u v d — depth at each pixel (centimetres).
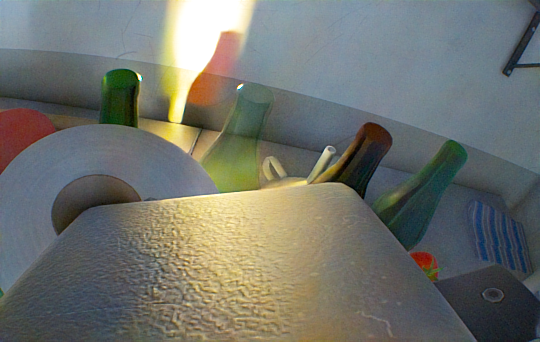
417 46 45.9
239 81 50.4
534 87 49.4
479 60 46.7
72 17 39.8
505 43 43.6
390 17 42.7
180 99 52.2
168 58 46.8
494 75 48.5
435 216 58.9
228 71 49.1
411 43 45.6
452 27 42.9
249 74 49.6
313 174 43.5
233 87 51.1
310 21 43.6
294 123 56.5
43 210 14.0
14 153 31.0
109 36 43.1
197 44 45.5
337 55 47.5
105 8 39.7
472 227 59.1
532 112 53.8
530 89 49.8
